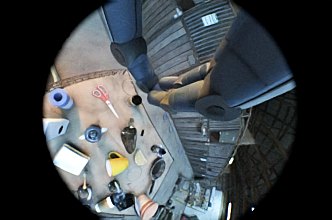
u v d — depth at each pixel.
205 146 2.238
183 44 0.992
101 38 0.529
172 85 0.058
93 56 0.523
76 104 0.157
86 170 0.141
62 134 0.098
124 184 0.266
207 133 1.875
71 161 0.097
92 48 0.475
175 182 2.145
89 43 0.413
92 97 0.217
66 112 0.120
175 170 2.223
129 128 0.341
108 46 0.668
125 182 0.276
